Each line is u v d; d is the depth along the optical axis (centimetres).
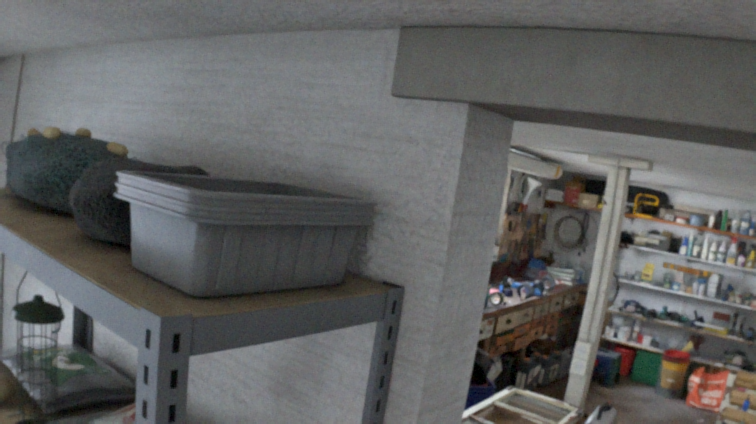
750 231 539.4
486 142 86.7
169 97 123.5
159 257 67.3
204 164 115.1
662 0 52.6
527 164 501.7
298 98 100.2
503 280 604.5
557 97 71.2
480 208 88.5
